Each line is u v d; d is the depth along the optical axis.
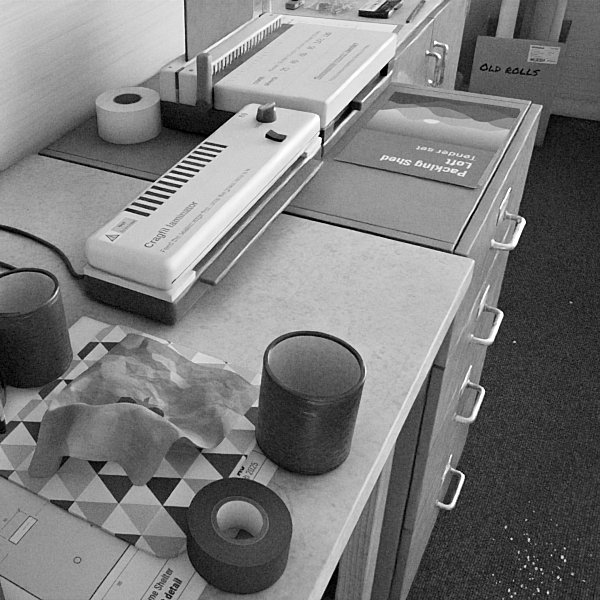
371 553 1.232
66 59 1.382
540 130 3.068
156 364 0.851
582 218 2.650
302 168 1.137
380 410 0.785
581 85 3.227
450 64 2.055
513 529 1.675
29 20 1.275
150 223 0.947
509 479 1.784
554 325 2.209
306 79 1.268
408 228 1.058
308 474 0.720
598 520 1.677
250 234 1.000
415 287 0.948
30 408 0.821
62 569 0.662
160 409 0.801
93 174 1.266
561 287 2.349
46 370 0.839
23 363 0.828
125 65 1.545
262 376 0.713
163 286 0.891
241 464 0.737
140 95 1.372
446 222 1.063
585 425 1.898
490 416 1.946
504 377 2.055
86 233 1.115
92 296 0.968
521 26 3.168
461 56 3.437
